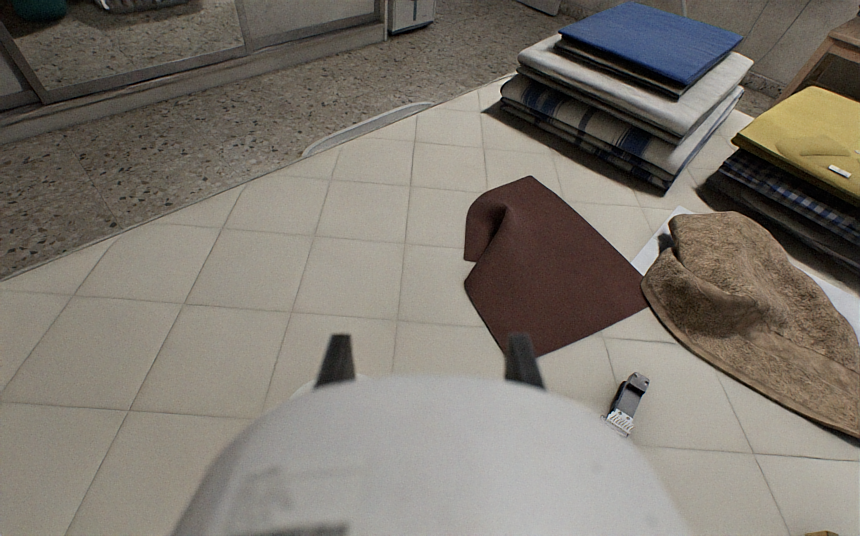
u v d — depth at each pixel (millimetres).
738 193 614
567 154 687
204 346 410
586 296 489
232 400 378
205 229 512
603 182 644
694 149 613
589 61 656
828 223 548
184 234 504
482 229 550
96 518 312
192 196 1370
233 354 407
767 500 359
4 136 1453
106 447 344
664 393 418
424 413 51
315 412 55
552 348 439
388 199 577
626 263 531
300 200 561
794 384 432
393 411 52
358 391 57
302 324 436
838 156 550
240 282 464
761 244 498
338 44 2136
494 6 2839
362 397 56
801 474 376
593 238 557
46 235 1212
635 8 763
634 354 445
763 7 2109
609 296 493
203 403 374
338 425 51
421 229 543
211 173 1454
